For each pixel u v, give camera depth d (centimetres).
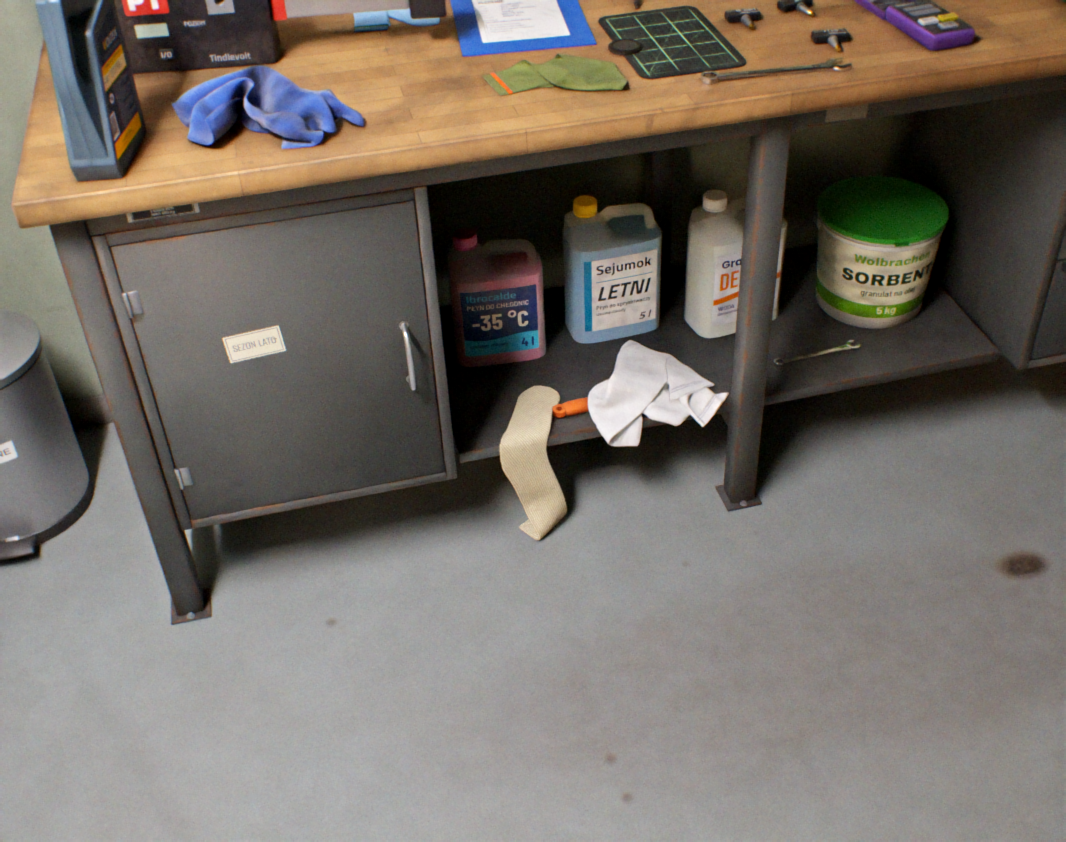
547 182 264.7
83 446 267.9
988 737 201.3
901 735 202.2
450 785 197.9
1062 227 222.8
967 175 248.5
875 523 240.8
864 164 282.1
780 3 211.3
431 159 179.0
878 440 260.1
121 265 182.1
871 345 248.7
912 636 218.4
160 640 223.9
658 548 237.6
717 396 236.9
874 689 209.7
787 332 253.3
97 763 203.6
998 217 240.2
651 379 234.9
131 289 184.9
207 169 173.7
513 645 220.0
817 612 223.5
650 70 194.0
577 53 200.9
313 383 203.4
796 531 239.9
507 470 230.1
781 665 214.4
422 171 184.8
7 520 238.5
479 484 253.8
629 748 202.1
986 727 202.9
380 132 180.9
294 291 192.0
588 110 184.2
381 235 189.7
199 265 185.2
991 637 217.6
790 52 198.2
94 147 167.9
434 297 199.0
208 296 188.8
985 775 195.8
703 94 187.1
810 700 208.4
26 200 168.5
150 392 196.8
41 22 156.9
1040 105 220.5
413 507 249.1
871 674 212.2
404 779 199.0
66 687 216.2
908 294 248.0
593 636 221.0
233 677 216.6
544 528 238.9
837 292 251.2
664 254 272.0
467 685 213.4
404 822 192.9
